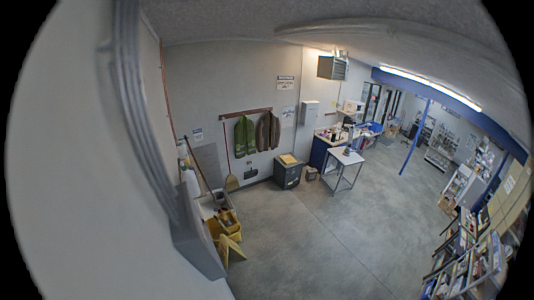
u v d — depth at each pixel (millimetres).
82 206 113
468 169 1901
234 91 2165
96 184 167
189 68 1659
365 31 631
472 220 1092
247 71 2093
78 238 82
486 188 1183
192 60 1621
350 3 460
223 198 2746
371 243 2159
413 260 1670
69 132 103
